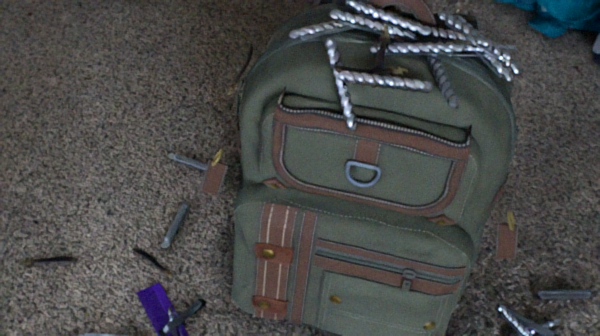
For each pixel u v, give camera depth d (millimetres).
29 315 1062
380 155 821
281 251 944
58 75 1400
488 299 1133
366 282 950
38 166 1248
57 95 1364
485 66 861
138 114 1346
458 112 814
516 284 1155
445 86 781
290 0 1607
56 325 1055
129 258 1138
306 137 827
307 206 918
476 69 843
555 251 1203
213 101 1381
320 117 813
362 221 909
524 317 1092
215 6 1575
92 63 1429
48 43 1459
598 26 1569
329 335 1074
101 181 1236
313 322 1040
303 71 831
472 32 823
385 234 904
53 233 1159
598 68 1523
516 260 1185
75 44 1463
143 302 1088
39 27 1490
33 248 1138
